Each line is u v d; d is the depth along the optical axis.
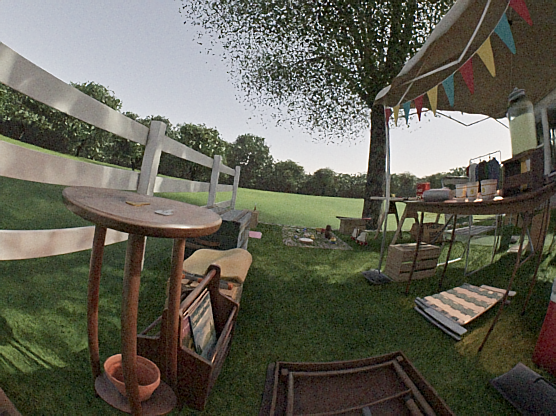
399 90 2.102
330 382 0.374
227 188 4.240
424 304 0.712
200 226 0.273
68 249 0.834
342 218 3.736
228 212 1.987
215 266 0.760
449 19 0.954
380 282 1.287
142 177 1.471
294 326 0.852
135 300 0.225
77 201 0.233
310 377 0.433
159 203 0.389
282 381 0.427
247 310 1.021
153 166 1.503
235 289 0.850
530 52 0.787
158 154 1.564
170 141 1.918
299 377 0.443
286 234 3.361
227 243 1.492
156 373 0.259
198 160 2.622
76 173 0.938
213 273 0.721
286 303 1.131
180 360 0.349
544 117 1.421
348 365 0.446
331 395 0.289
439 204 0.894
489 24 0.903
